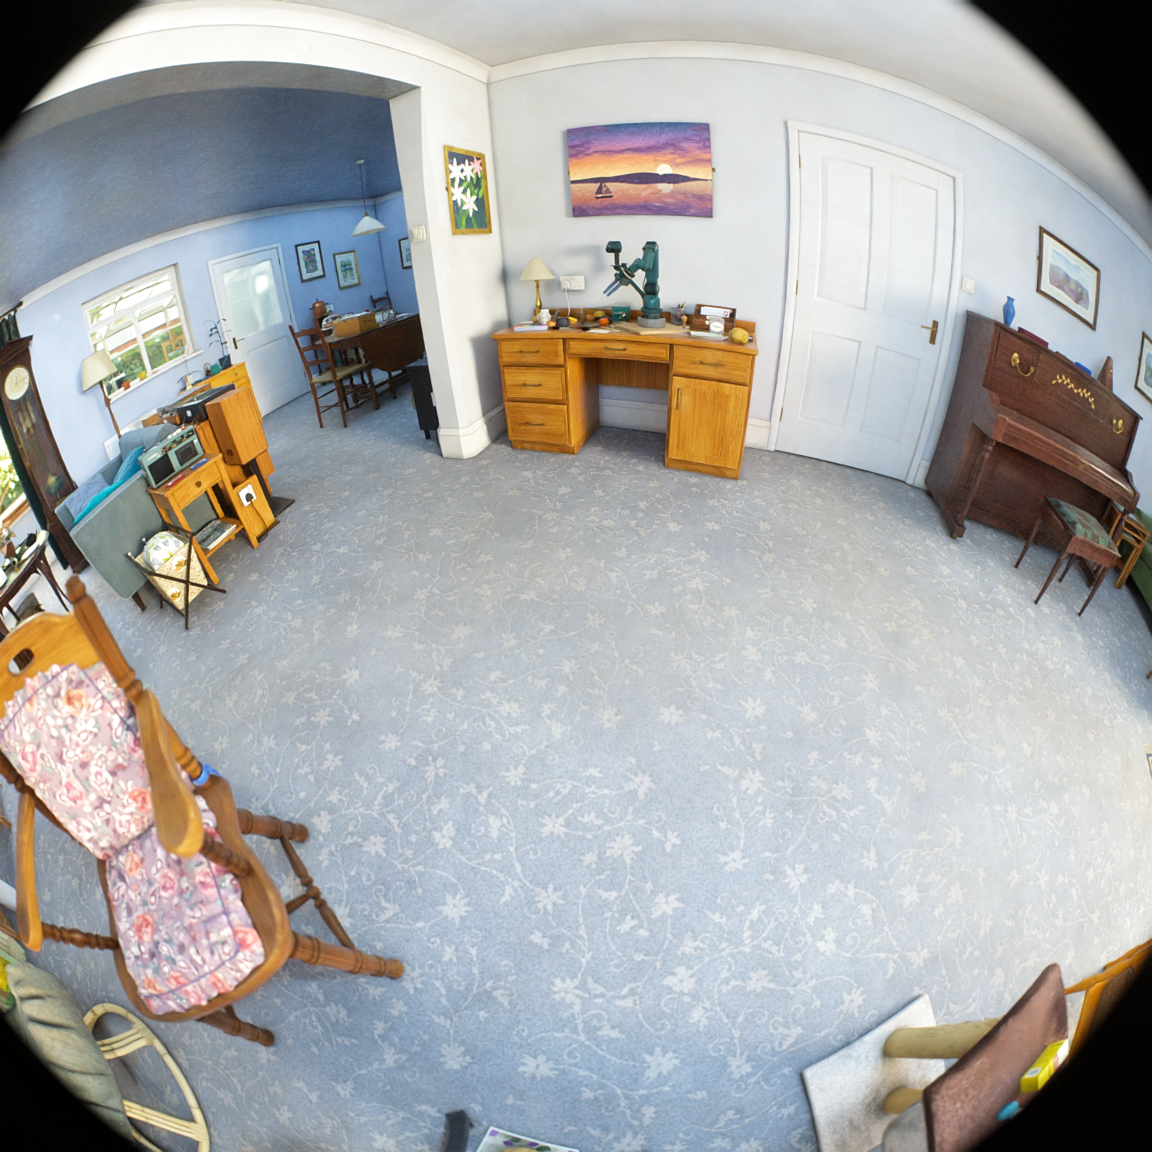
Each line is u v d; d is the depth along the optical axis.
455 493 2.292
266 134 1.385
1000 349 1.189
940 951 0.505
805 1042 0.463
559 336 2.033
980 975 0.376
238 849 0.538
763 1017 0.548
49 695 0.366
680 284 2.102
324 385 4.983
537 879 0.891
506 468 2.469
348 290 4.859
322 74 0.748
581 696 1.300
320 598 1.717
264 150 1.617
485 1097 0.452
